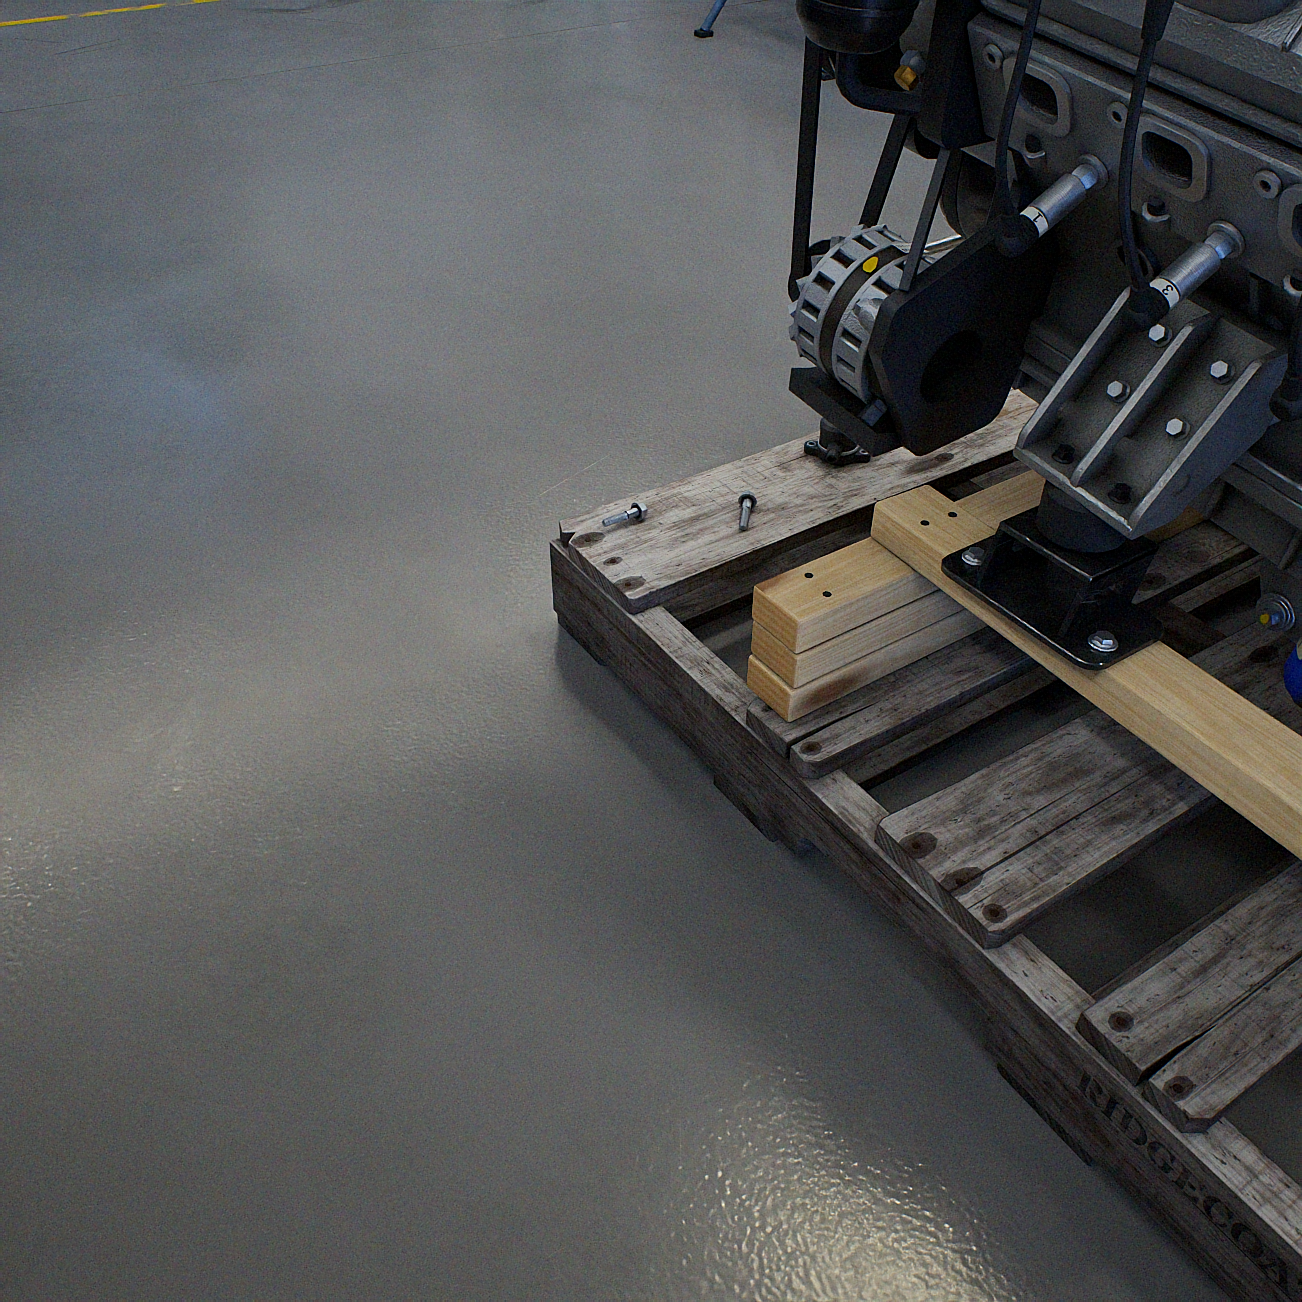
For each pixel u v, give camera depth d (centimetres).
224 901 106.7
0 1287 81.3
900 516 103.1
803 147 100.2
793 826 106.8
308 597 141.5
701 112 295.3
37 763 120.0
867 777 116.2
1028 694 125.8
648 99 304.0
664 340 195.6
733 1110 91.4
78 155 267.9
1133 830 95.6
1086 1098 84.6
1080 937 104.0
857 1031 96.8
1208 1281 81.9
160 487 160.2
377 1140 89.5
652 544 126.4
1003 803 97.8
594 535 127.7
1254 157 69.3
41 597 141.3
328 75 320.6
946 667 111.1
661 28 363.4
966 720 122.6
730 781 114.1
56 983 100.0
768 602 100.7
